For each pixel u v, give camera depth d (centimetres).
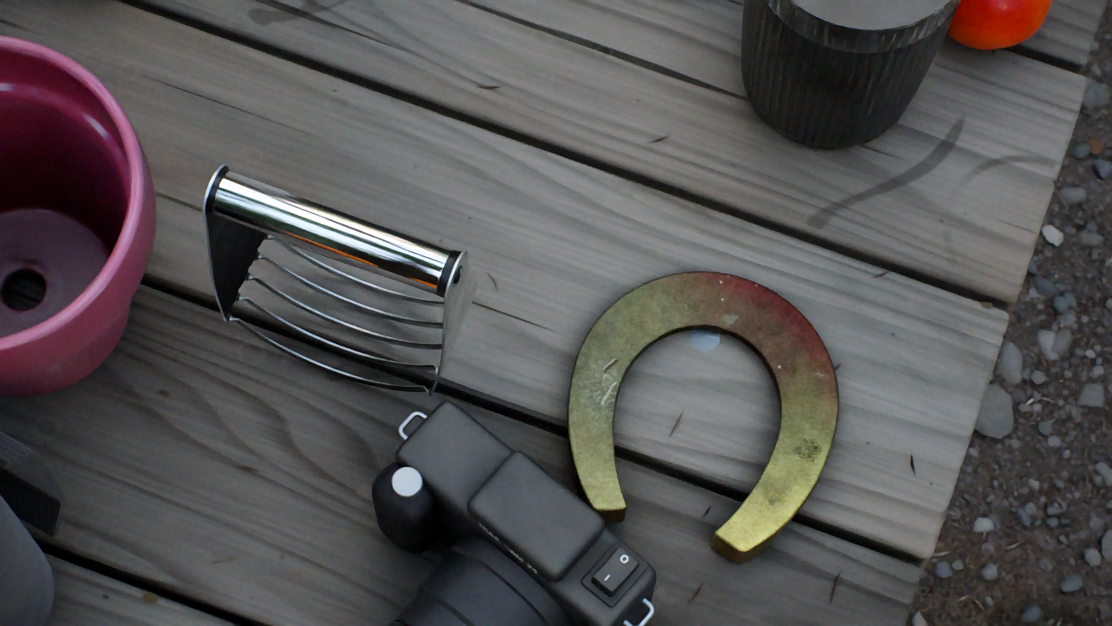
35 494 94.3
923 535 99.4
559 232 104.3
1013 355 186.3
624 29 108.3
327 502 99.3
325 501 99.3
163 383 101.1
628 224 104.5
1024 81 107.7
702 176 105.5
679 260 103.9
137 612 97.3
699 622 97.7
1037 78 107.8
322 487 99.5
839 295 103.5
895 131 106.6
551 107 106.6
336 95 106.6
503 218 104.5
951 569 180.0
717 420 101.1
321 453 100.1
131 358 101.5
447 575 92.6
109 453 99.9
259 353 101.8
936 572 179.5
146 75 106.8
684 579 98.4
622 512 98.1
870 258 104.8
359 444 100.3
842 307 103.3
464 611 91.2
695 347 102.4
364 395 101.2
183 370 101.4
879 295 103.5
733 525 97.6
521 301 103.0
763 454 100.6
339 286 103.1
